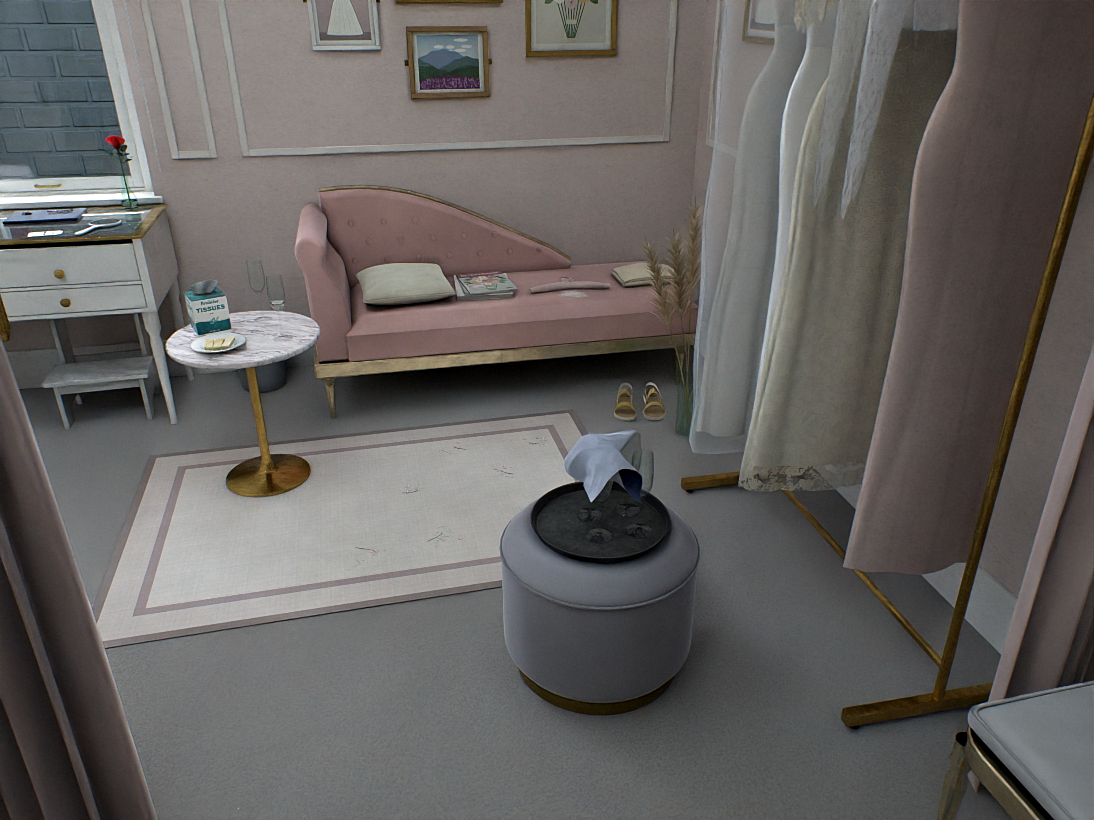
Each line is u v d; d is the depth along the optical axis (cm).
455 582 259.4
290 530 284.6
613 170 402.9
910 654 232.2
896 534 204.7
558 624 199.1
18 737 128.5
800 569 265.7
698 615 246.3
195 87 350.7
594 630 197.0
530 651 208.9
